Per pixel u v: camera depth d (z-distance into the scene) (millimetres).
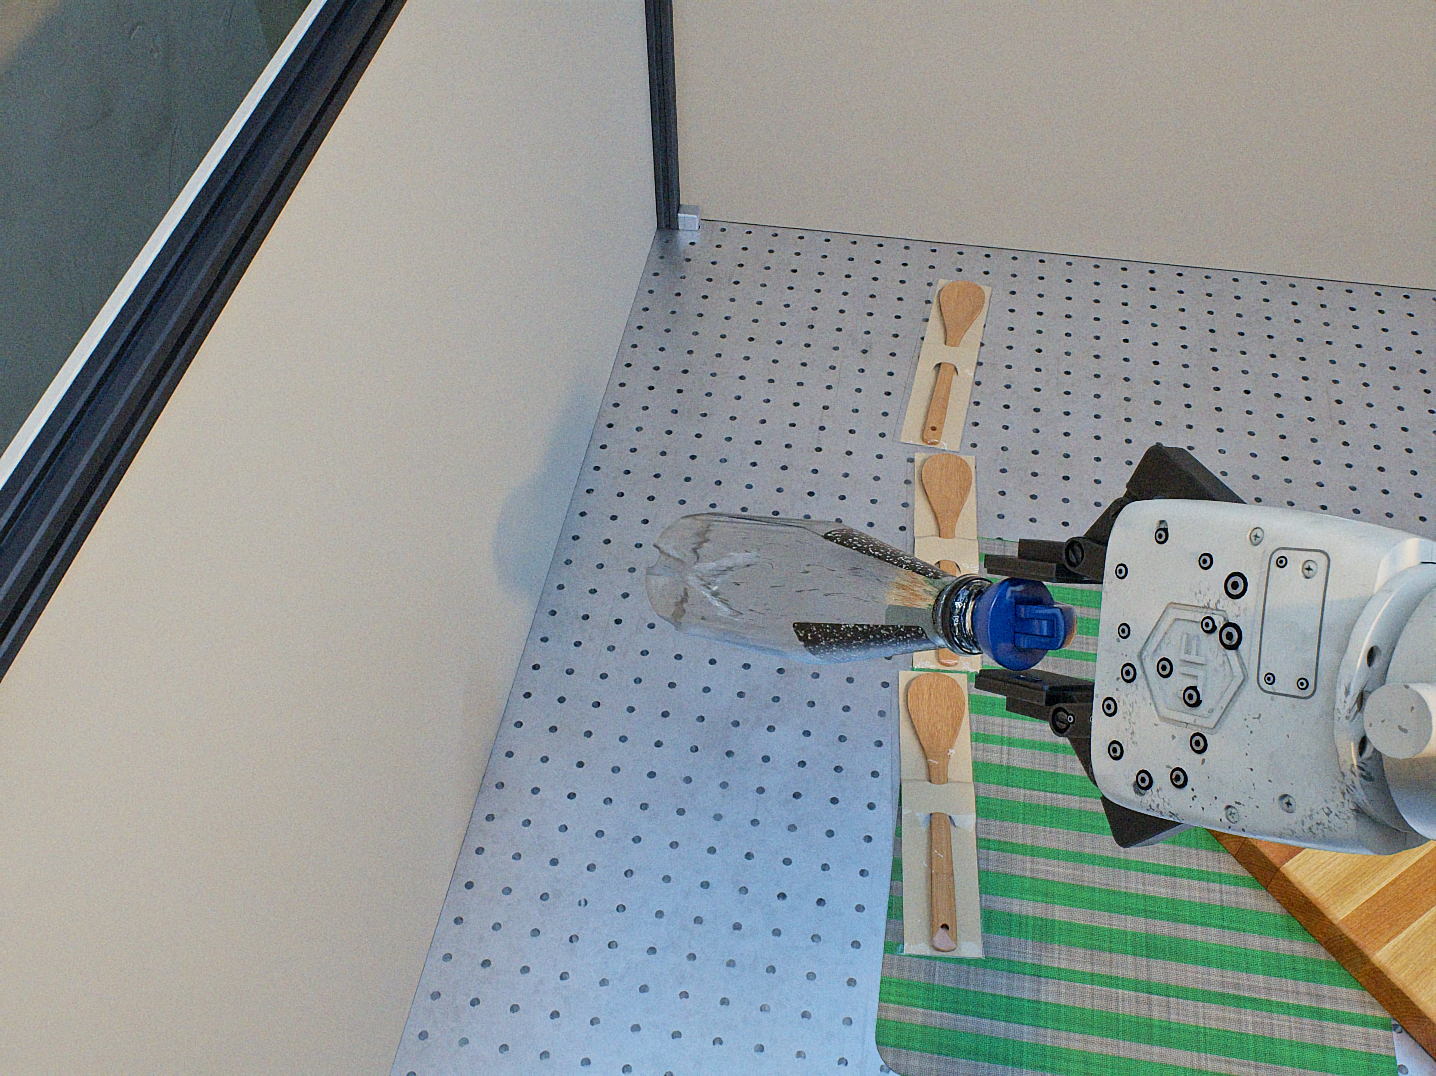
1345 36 1128
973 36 1181
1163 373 1228
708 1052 851
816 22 1195
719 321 1277
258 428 566
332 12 572
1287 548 404
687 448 1175
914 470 1157
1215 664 422
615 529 1119
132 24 1141
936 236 1342
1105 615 460
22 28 1007
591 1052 852
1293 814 399
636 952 892
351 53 563
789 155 1300
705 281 1313
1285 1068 841
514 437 947
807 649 611
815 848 938
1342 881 883
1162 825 464
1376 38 1125
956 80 1214
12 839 433
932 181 1296
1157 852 932
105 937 496
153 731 512
